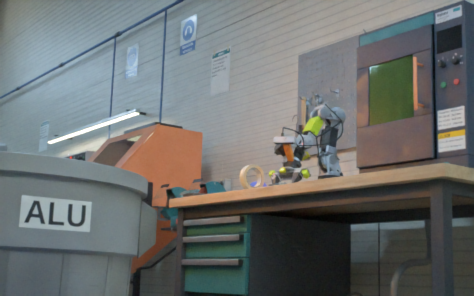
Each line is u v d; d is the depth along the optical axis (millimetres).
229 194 2875
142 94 5286
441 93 2290
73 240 1148
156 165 4054
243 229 2861
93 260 1189
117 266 1252
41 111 6911
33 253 1113
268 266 2885
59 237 1131
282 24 4044
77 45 6412
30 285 1106
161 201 4044
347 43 3567
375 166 2584
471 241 2860
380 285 3208
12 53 7867
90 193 1180
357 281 3323
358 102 2564
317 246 3064
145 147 4025
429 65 2327
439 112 2285
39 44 7212
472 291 2825
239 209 2882
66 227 1139
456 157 2210
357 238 3360
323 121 2930
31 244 1104
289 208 2636
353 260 3361
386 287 3178
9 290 1091
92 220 1180
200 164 4242
